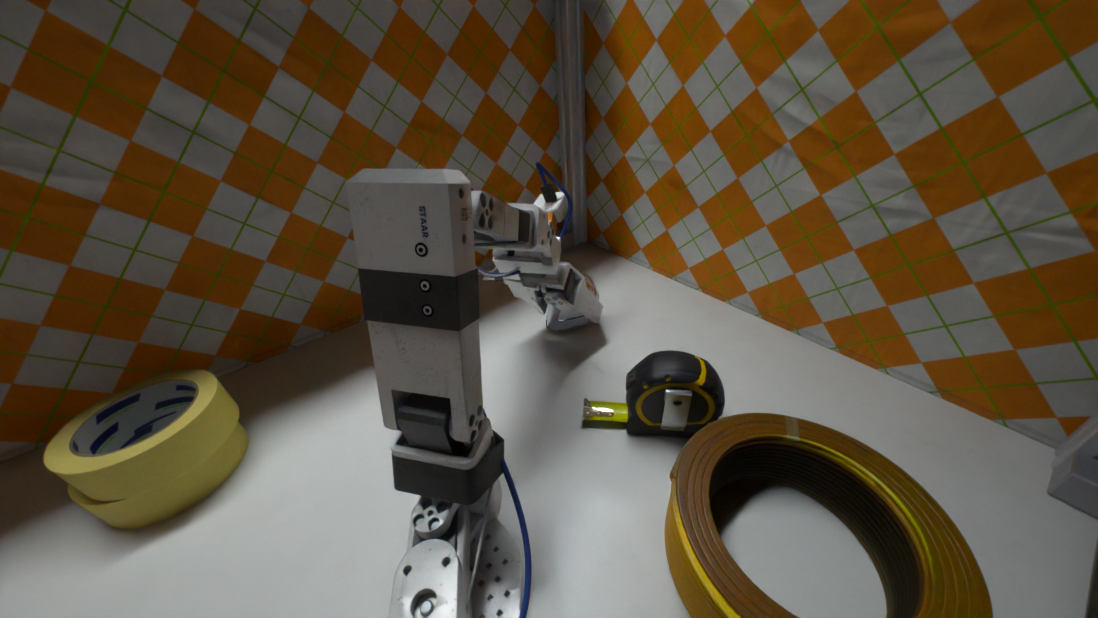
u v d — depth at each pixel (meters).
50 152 0.312
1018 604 0.238
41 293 0.341
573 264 0.633
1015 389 0.326
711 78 0.418
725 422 0.294
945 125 0.296
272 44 0.364
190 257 0.393
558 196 0.406
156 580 0.277
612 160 0.577
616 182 0.588
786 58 0.358
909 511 0.233
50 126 0.306
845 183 0.361
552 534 0.287
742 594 0.204
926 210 0.324
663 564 0.267
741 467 0.300
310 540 0.294
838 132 0.350
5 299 0.330
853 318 0.403
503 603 0.240
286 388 0.432
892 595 0.238
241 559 0.285
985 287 0.315
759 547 0.272
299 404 0.411
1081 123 0.249
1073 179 0.260
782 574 0.258
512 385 0.416
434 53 0.450
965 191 0.302
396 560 0.279
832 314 0.418
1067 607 0.235
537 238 0.295
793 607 0.243
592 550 0.277
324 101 0.406
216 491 0.332
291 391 0.427
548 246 0.335
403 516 0.305
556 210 0.390
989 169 0.288
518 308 0.537
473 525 0.263
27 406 0.366
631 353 0.447
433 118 0.479
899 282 0.359
